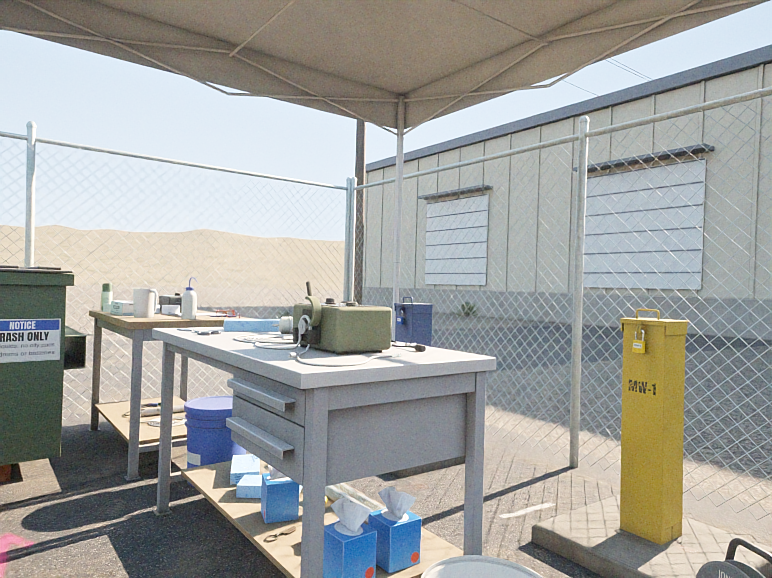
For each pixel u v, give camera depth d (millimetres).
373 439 1436
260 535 1740
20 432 2637
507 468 2975
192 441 2578
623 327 2094
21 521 2214
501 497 2562
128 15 2759
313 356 1537
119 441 3292
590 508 2294
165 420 2285
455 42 3036
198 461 2563
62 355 2728
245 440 1593
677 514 2033
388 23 3014
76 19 2629
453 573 1405
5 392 2600
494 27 2824
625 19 2495
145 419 3141
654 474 1986
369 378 1361
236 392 1656
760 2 2081
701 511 2499
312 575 1288
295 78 3301
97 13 2680
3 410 2597
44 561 1909
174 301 3452
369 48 3226
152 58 2791
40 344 2674
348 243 4882
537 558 2001
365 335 1613
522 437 3606
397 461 1485
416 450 1525
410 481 2730
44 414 2691
